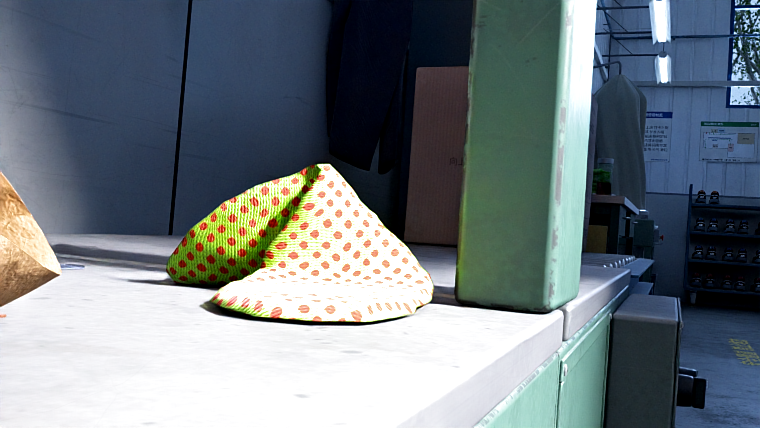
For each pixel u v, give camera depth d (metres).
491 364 0.224
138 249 0.647
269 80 1.582
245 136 1.507
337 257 0.345
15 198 0.162
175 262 0.357
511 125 0.349
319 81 1.799
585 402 0.504
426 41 2.230
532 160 0.345
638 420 0.650
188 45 1.235
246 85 1.499
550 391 0.344
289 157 1.683
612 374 0.660
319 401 0.152
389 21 1.810
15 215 0.163
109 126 1.145
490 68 0.354
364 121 1.793
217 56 1.400
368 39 1.799
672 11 8.364
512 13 0.351
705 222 8.136
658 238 4.719
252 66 1.516
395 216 2.341
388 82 1.807
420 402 0.163
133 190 1.205
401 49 1.807
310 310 0.261
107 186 1.149
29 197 1.009
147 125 1.227
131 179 1.199
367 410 0.148
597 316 0.553
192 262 0.355
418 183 1.567
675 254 8.241
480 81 0.356
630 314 0.668
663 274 8.280
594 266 0.963
